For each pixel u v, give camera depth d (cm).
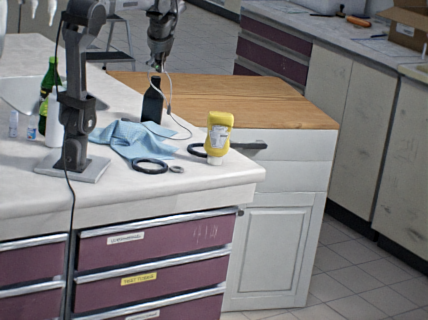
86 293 243.3
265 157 342.5
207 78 383.7
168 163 255.6
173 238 253.9
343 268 412.4
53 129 252.5
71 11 228.0
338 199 450.0
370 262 421.6
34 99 319.2
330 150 350.2
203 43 774.8
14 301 230.7
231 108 348.8
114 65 675.9
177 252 256.7
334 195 452.1
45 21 567.3
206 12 896.1
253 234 353.1
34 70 322.6
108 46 652.7
